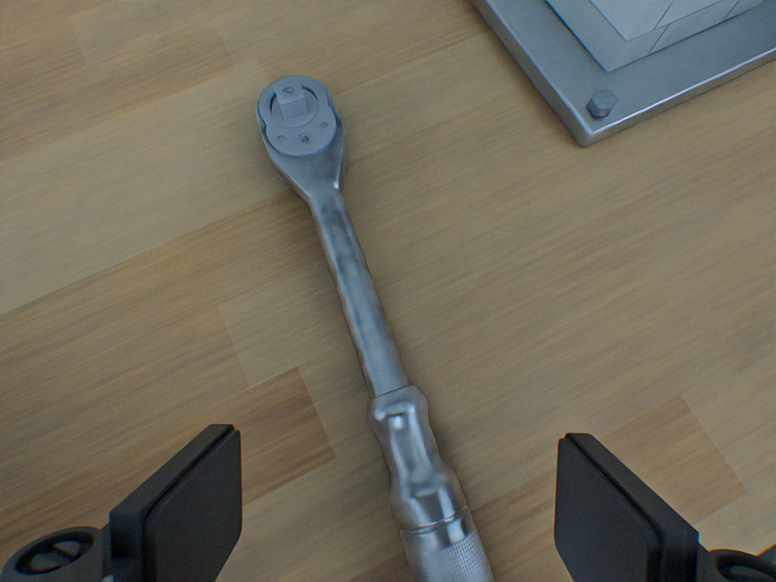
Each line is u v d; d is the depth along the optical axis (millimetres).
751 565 62
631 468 164
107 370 180
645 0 171
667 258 189
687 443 166
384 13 236
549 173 203
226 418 173
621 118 198
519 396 173
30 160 212
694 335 178
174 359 181
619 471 83
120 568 66
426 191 202
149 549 69
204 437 96
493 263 190
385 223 197
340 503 162
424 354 179
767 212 195
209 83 224
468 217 197
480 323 182
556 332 180
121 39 235
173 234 198
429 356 178
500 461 165
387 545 158
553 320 182
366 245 194
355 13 237
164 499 74
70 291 191
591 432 168
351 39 231
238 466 105
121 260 195
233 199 203
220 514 95
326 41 231
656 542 66
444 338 181
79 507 164
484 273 189
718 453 165
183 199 204
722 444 165
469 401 173
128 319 186
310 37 232
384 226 197
